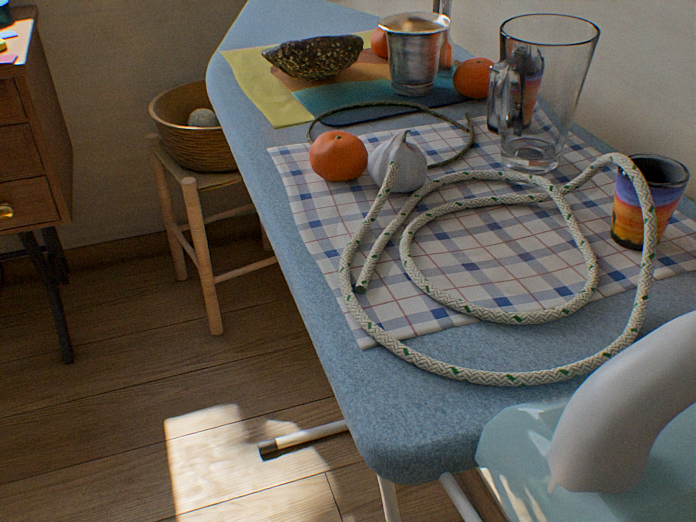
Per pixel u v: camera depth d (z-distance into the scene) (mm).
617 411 243
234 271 1646
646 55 622
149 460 1394
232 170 1521
